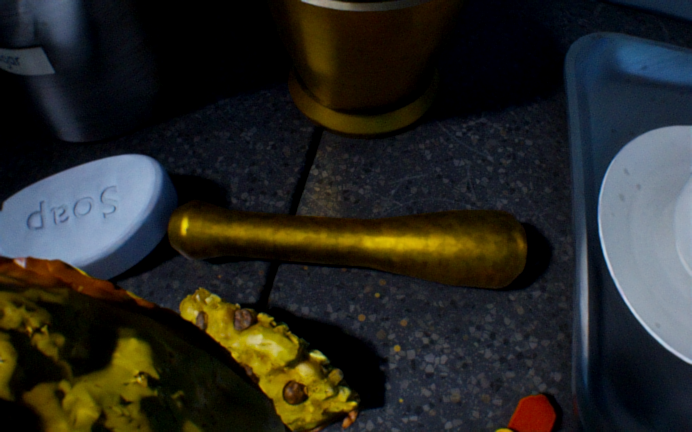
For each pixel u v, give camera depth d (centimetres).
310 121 27.9
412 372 20.6
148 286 22.2
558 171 26.7
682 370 20.4
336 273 23.1
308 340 21.2
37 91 23.0
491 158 27.1
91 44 21.9
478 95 29.6
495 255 20.5
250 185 25.6
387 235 21.3
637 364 20.6
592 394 18.9
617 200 23.5
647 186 24.7
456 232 20.9
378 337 21.5
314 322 21.7
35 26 19.8
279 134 27.5
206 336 5.3
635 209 23.9
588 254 22.0
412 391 20.1
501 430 17.8
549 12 34.4
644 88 30.4
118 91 24.7
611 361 20.8
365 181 26.0
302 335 21.4
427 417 19.5
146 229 21.4
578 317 19.9
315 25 20.7
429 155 27.0
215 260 23.2
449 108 28.9
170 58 26.6
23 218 20.7
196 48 29.9
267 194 25.3
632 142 25.1
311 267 23.2
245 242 21.5
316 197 25.3
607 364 20.6
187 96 28.8
